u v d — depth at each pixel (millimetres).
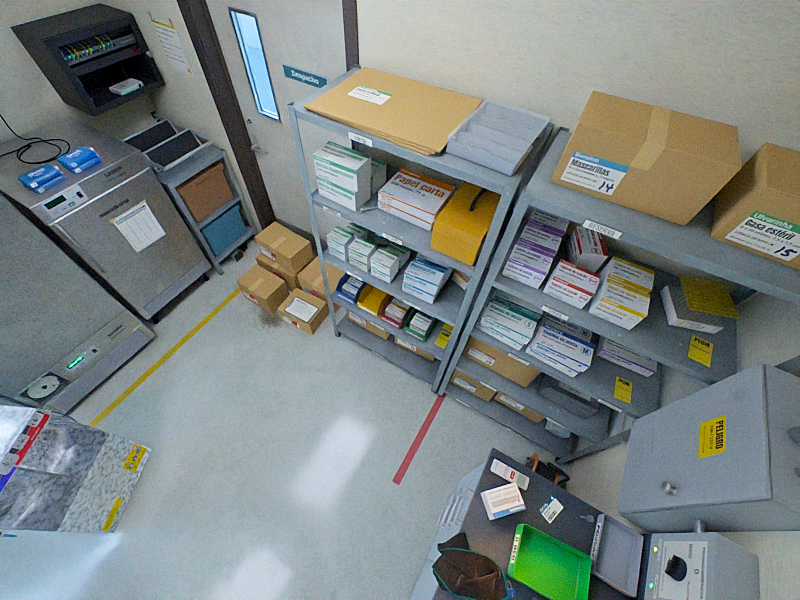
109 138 2072
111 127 2475
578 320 1289
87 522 1781
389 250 1829
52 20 1947
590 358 1511
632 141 898
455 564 1201
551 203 1022
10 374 1891
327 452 2251
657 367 1639
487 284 1406
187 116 2516
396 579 1890
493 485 1374
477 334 1710
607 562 1240
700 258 912
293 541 1972
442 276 1702
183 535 1971
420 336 2098
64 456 1826
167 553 1921
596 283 1253
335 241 1862
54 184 1798
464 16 1203
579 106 1212
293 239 2734
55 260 1838
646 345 1230
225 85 2161
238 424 2334
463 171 1100
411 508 2086
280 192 2771
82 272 1980
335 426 2348
